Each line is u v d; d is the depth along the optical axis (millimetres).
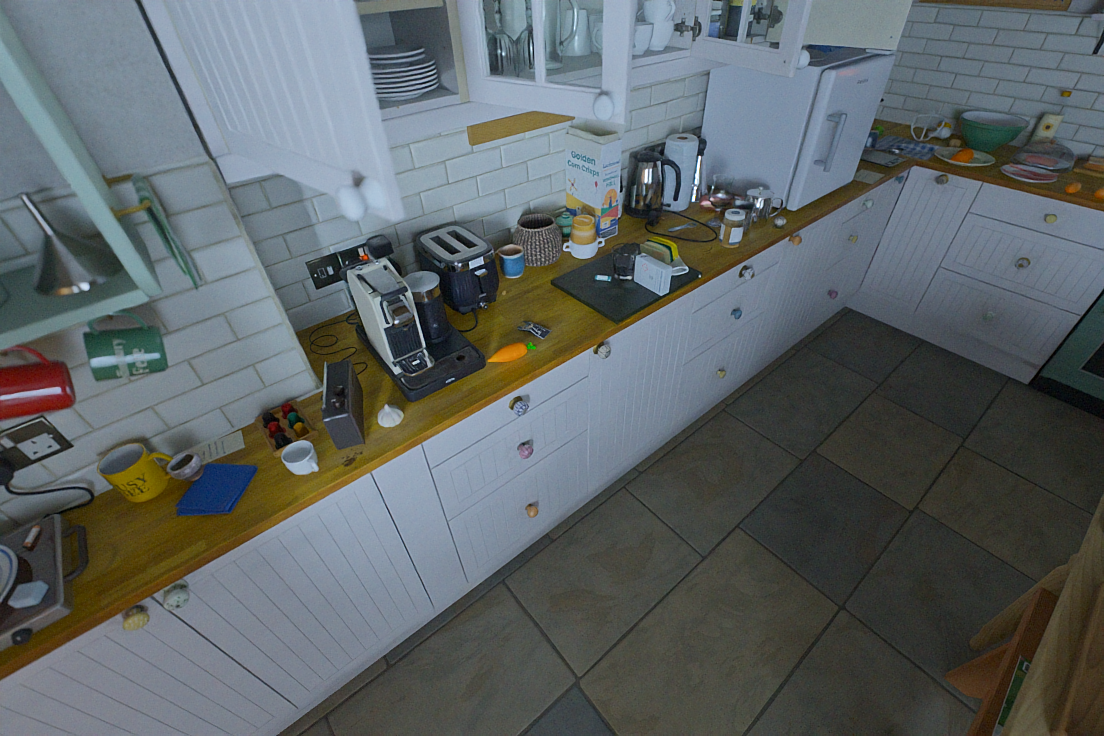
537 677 1522
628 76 865
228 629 1033
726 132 1922
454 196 1516
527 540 1824
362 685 1519
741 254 1664
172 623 933
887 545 1816
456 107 1076
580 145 1621
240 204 1160
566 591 1725
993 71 2397
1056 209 2030
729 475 2077
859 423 2273
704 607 1667
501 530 1565
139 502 972
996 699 1056
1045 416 2267
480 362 1227
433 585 1467
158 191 820
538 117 1541
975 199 2230
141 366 771
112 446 968
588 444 1653
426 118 1046
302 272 1334
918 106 2696
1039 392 2387
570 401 1449
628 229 1834
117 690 927
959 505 1929
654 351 1626
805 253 2045
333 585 1180
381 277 1099
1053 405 2318
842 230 2190
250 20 583
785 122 1732
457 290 1365
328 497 1031
